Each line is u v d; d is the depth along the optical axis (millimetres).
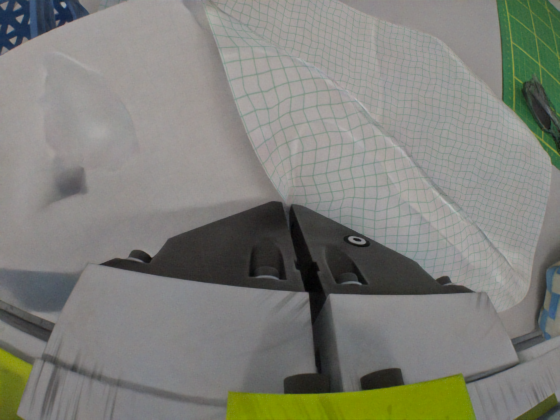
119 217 80
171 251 54
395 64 153
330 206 107
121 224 81
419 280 57
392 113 161
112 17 60
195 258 53
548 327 154
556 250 178
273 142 84
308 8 128
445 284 56
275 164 87
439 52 143
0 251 52
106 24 60
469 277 113
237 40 69
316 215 97
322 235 77
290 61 78
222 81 93
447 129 154
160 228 92
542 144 173
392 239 109
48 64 51
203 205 101
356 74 152
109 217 78
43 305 69
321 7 132
